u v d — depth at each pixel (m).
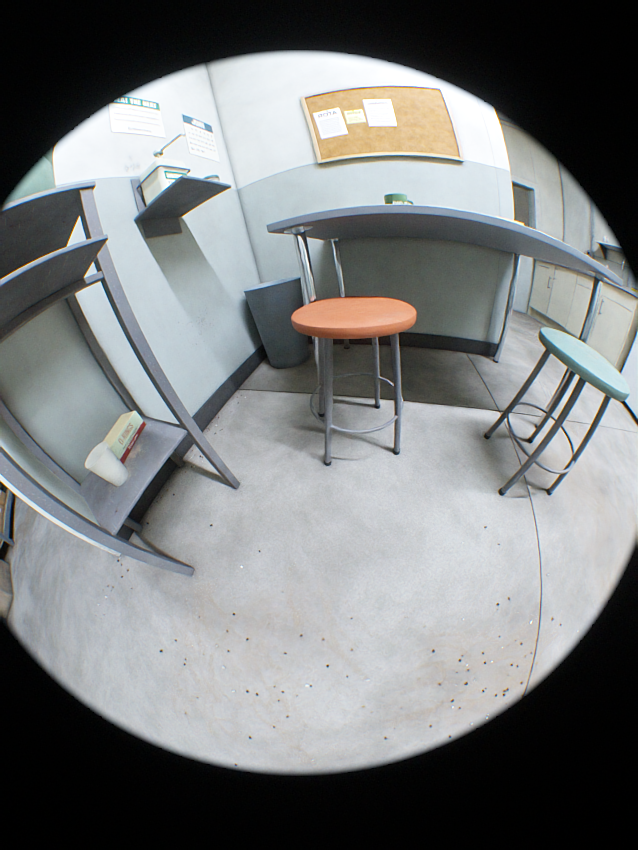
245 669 0.234
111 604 0.322
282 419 0.899
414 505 0.505
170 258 0.600
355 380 1.016
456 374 0.904
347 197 0.700
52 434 0.317
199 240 0.699
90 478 0.393
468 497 0.464
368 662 0.222
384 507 0.527
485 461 0.526
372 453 0.678
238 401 1.073
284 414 0.921
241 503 0.624
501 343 0.826
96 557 0.457
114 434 0.422
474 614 0.223
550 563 0.190
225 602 0.384
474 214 0.215
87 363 0.413
